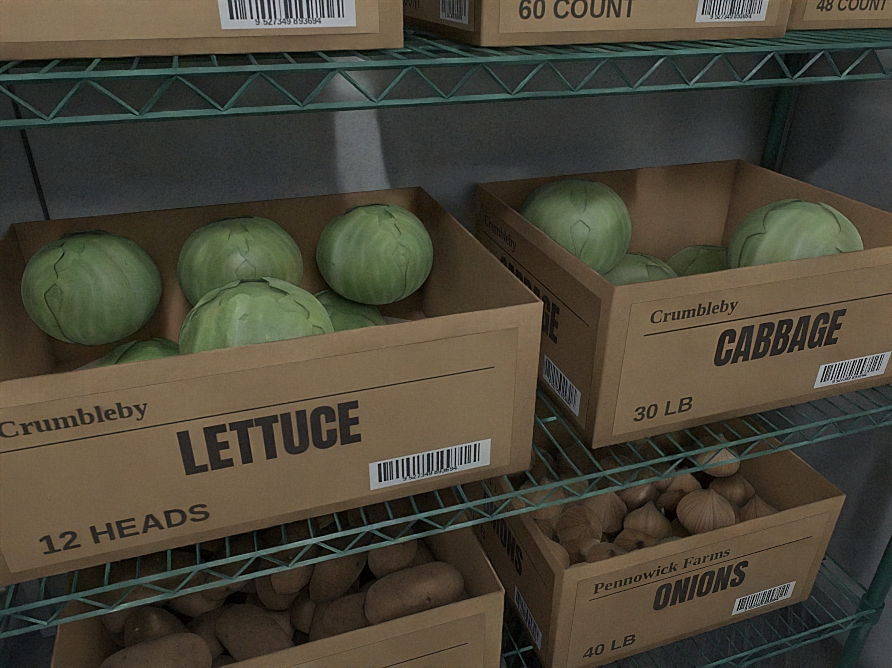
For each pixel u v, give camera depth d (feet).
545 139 3.468
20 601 3.382
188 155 2.967
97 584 3.128
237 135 2.994
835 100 3.614
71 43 1.526
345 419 2.064
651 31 1.915
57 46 1.520
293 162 3.123
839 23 2.327
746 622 4.264
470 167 3.409
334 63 1.511
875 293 2.618
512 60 1.627
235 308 2.019
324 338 1.918
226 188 3.081
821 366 2.715
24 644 3.602
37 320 2.417
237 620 2.903
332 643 2.502
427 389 2.110
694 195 3.664
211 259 2.524
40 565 1.959
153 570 2.897
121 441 1.862
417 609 2.801
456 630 2.692
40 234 2.761
